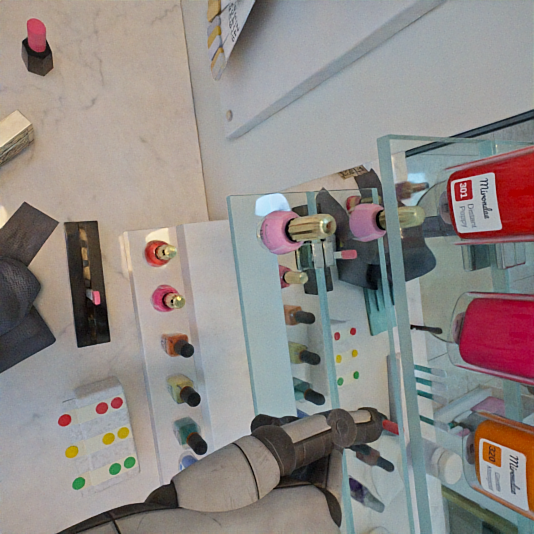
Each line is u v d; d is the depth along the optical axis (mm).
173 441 499
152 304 490
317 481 153
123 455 452
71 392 466
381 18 240
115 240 498
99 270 455
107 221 493
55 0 469
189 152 553
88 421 434
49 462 452
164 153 534
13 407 436
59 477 457
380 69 268
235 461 136
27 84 451
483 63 209
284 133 378
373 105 278
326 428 164
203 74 521
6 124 385
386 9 236
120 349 497
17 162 444
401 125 260
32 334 411
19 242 441
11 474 433
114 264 496
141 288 484
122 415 453
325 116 324
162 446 492
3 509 429
